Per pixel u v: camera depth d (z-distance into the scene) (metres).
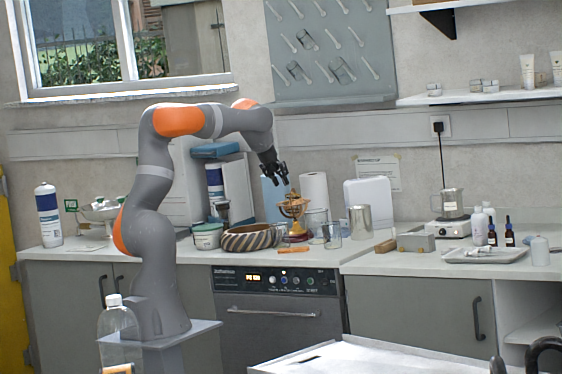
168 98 5.901
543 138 4.812
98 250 5.496
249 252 5.041
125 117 6.078
